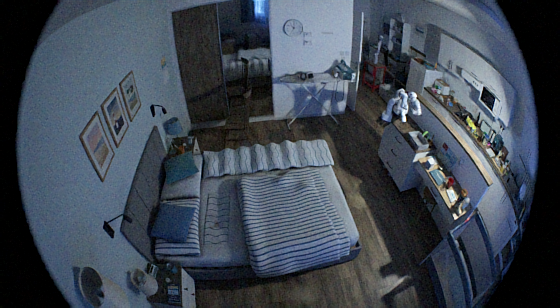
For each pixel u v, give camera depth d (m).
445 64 3.127
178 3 2.809
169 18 2.940
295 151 2.815
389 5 4.748
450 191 1.932
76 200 0.925
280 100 4.202
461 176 1.969
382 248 2.339
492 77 1.897
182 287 1.625
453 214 1.710
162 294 1.469
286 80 3.667
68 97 0.896
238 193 2.355
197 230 2.024
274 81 3.958
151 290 1.296
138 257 1.599
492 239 1.700
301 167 2.740
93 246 0.974
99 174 1.270
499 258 1.371
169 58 3.215
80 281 0.574
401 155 2.766
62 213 0.720
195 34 3.249
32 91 0.412
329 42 3.631
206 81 3.795
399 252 2.251
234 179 2.622
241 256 1.895
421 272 1.952
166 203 2.212
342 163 3.493
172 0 2.746
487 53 2.010
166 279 1.601
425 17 3.535
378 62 5.151
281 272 1.872
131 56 1.894
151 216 2.041
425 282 1.822
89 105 1.194
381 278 2.032
